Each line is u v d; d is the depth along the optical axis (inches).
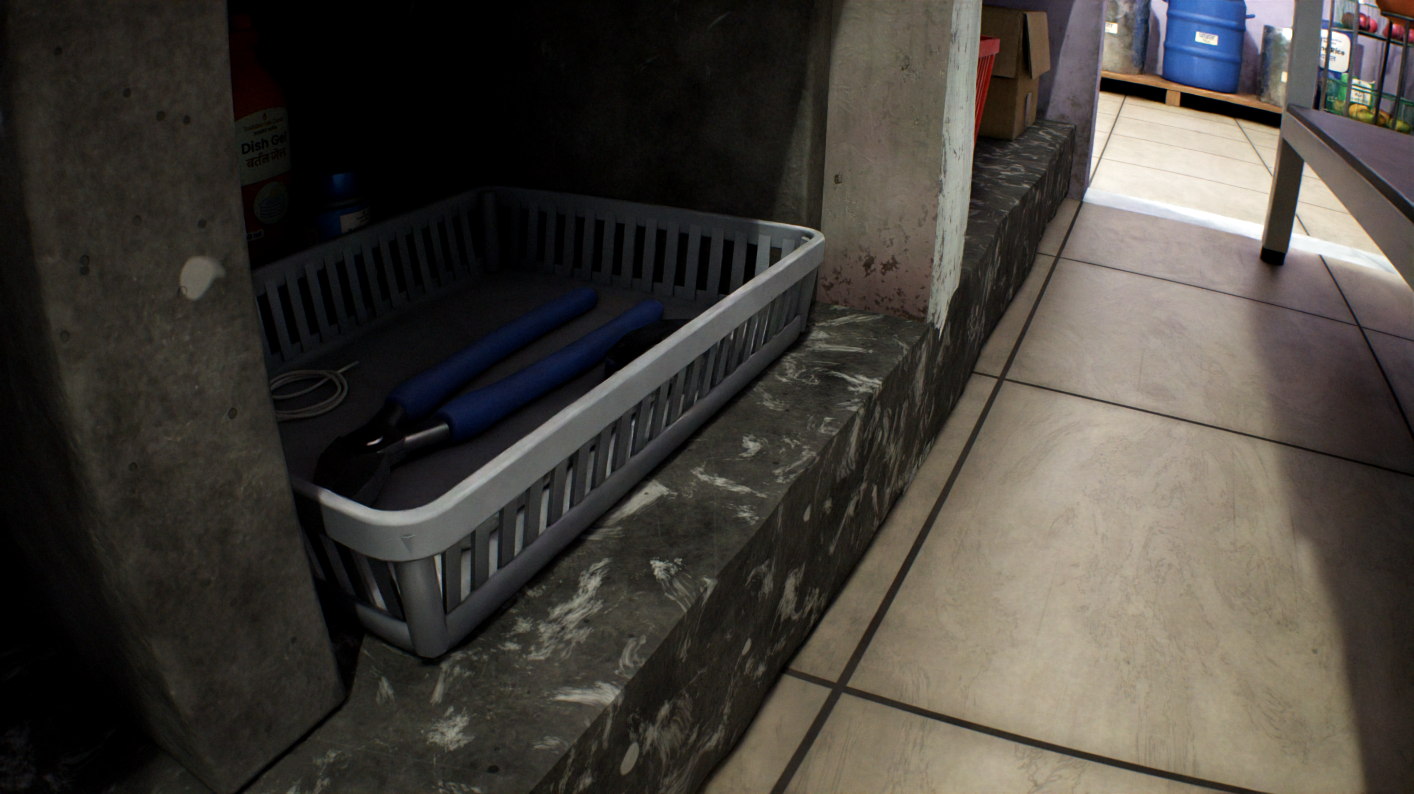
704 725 13.52
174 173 6.55
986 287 28.47
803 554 16.26
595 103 21.26
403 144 24.38
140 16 5.78
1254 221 53.55
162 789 8.24
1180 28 109.49
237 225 7.31
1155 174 64.33
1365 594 18.90
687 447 15.73
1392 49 97.46
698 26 19.37
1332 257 47.48
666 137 20.82
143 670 7.69
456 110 23.13
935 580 20.14
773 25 18.64
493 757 9.39
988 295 30.00
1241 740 15.11
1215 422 27.33
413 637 10.36
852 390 17.87
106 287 6.18
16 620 10.26
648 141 21.06
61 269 5.75
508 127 22.61
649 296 21.43
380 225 19.55
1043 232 43.58
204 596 7.70
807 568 16.73
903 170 20.05
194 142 6.65
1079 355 31.86
